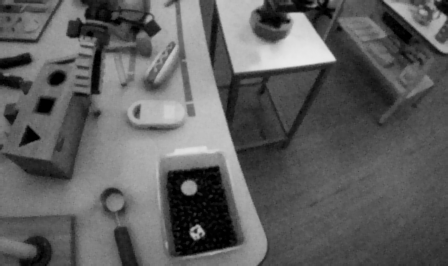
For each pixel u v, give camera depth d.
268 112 1.370
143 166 0.350
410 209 0.988
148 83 0.491
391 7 1.423
